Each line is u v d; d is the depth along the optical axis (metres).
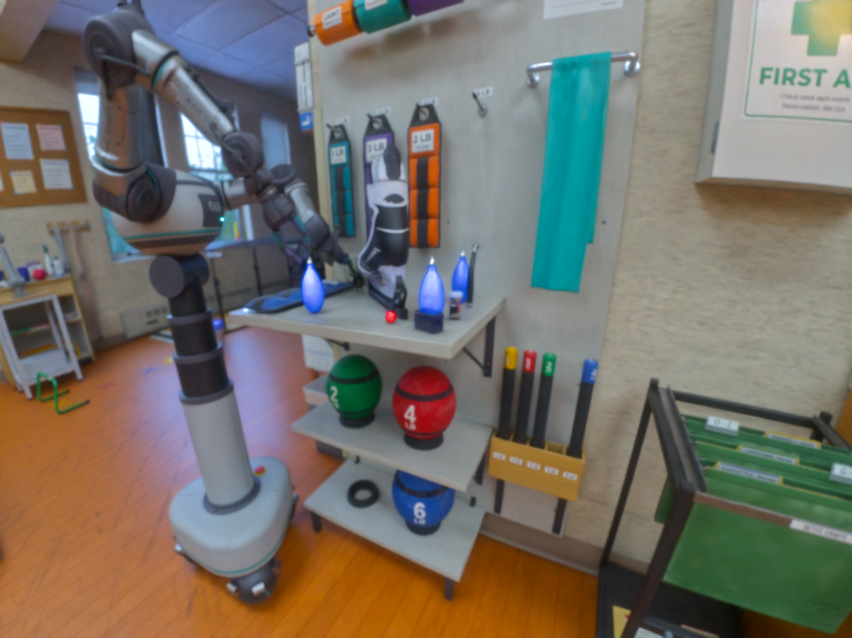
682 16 0.571
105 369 2.919
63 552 1.154
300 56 1.019
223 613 0.986
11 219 2.618
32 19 1.933
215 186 0.902
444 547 1.045
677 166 0.665
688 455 0.539
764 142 0.495
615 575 0.951
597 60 0.604
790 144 0.475
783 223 0.596
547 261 0.778
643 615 0.541
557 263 0.761
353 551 1.194
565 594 1.015
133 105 0.479
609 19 0.623
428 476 0.885
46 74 2.600
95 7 2.383
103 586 1.043
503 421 0.969
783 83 0.452
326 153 1.061
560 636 0.903
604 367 0.874
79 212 3.101
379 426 1.096
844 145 0.432
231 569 0.922
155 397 2.363
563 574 1.077
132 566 1.121
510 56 0.737
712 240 0.674
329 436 1.050
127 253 3.353
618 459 0.928
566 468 0.904
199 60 3.641
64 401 2.335
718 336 0.722
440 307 0.674
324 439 1.051
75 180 3.008
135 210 0.594
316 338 1.925
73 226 3.030
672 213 0.697
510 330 0.953
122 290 3.599
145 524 1.299
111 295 3.506
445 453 0.957
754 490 0.451
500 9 0.713
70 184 2.976
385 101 0.916
